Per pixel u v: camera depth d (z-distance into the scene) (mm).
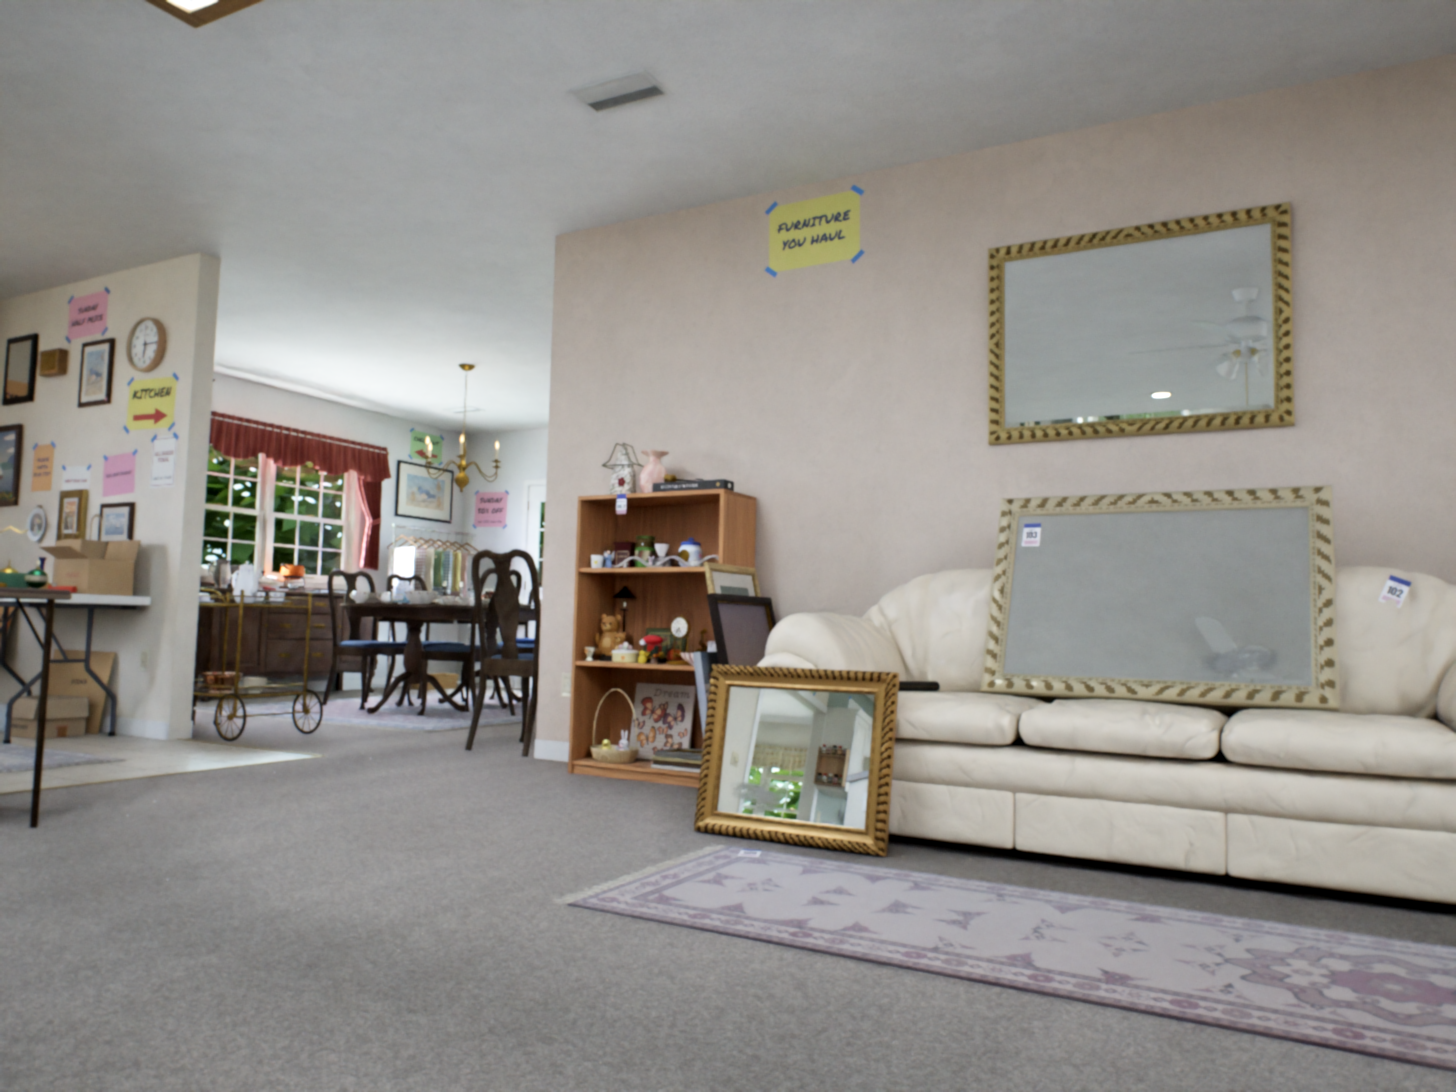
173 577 5472
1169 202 3819
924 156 4262
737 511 4373
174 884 2517
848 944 2140
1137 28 3329
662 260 4898
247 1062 1525
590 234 5121
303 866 2730
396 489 10036
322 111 4005
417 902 2409
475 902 2421
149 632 5534
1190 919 2394
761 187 4600
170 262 5713
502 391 8802
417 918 2280
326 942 2096
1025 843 2959
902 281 4303
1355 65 3512
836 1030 1700
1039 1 3200
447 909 2357
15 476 6256
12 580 3203
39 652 6025
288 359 7883
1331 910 2535
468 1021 1701
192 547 5519
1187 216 3785
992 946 2151
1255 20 3271
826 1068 1552
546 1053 1582
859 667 3374
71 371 6102
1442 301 3385
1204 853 2733
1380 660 3036
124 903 2342
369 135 4195
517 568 10433
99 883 2509
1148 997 1869
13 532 6265
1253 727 2688
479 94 3847
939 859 2998
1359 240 3513
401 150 4322
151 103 3975
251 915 2272
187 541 5495
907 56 3523
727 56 3550
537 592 5133
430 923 2245
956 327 4174
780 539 4479
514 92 3826
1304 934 2294
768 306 4601
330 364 8008
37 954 1981
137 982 1843
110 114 4070
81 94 3918
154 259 5727
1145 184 3865
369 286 6103
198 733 5716
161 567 5529
